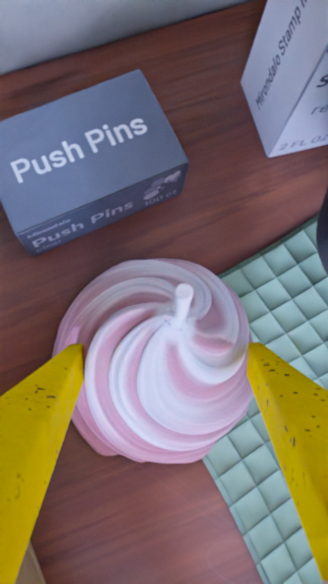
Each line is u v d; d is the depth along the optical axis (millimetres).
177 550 182
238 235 210
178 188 205
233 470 188
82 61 225
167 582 180
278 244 209
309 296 204
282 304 203
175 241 208
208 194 213
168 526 184
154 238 208
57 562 179
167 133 188
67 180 182
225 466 188
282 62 181
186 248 208
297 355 199
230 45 230
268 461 189
